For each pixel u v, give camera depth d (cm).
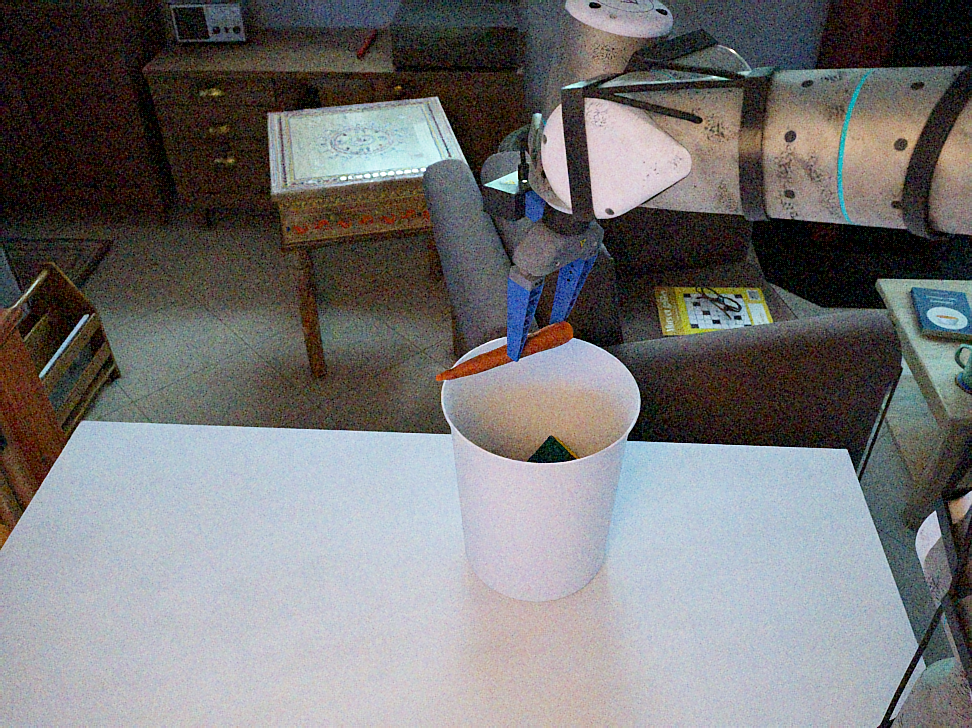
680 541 128.2
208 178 322.9
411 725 106.5
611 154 65.3
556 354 119.2
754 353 175.5
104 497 136.1
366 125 258.6
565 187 69.4
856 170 55.4
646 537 128.8
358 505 134.3
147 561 126.3
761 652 113.8
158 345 283.9
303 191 227.8
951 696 72.5
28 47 296.9
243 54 305.2
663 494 135.4
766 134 58.6
